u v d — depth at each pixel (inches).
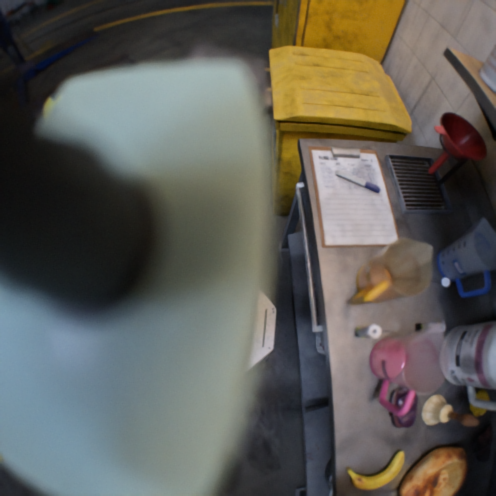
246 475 44.02
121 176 3.33
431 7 23.28
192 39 95.19
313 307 25.29
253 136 5.19
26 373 3.39
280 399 50.43
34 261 2.00
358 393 20.05
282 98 32.39
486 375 14.35
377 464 17.52
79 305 3.25
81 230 2.46
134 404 3.43
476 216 25.12
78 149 2.24
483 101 12.47
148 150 5.04
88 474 2.86
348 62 35.63
